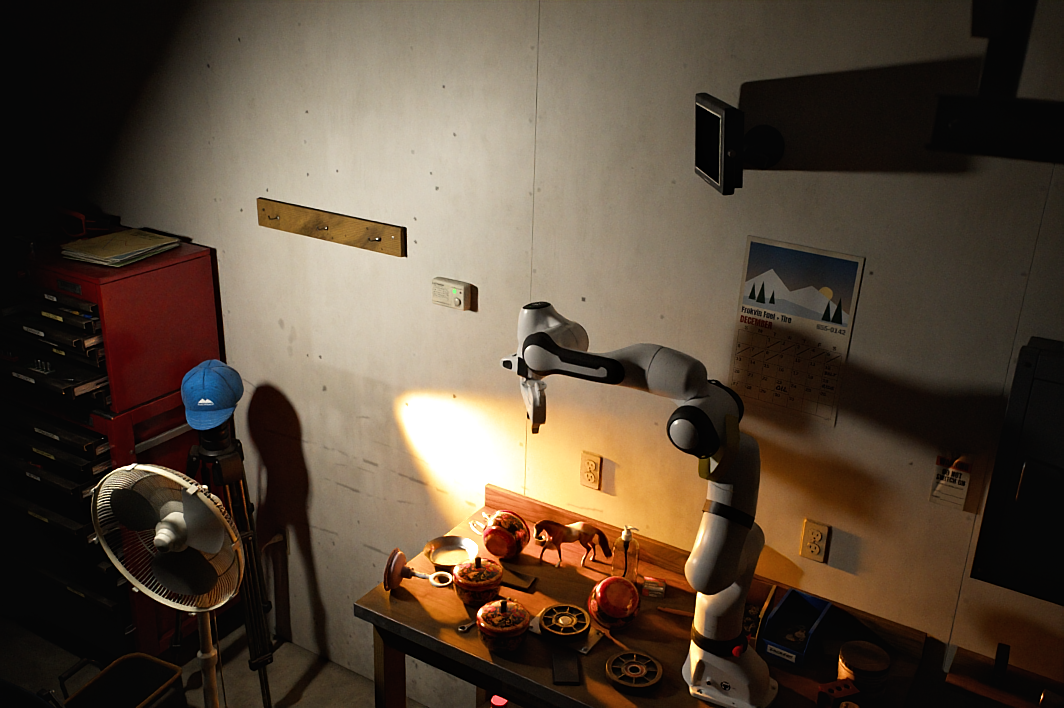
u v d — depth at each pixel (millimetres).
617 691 2380
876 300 2339
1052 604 2343
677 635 2580
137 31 3334
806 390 2492
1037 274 2149
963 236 2201
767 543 2683
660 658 2495
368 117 2948
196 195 3428
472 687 3453
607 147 2577
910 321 2313
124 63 3413
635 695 2369
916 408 2367
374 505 3436
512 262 2838
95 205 3722
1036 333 2185
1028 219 2126
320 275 3242
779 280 2443
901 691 2420
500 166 2762
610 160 2584
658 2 2396
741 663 2347
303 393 3452
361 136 2983
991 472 2323
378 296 3140
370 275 3130
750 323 2516
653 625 2614
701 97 2301
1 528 3700
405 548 3420
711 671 2360
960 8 2076
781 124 2331
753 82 2336
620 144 2556
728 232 2476
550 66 2593
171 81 3324
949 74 2121
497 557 2847
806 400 2500
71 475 3383
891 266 2298
